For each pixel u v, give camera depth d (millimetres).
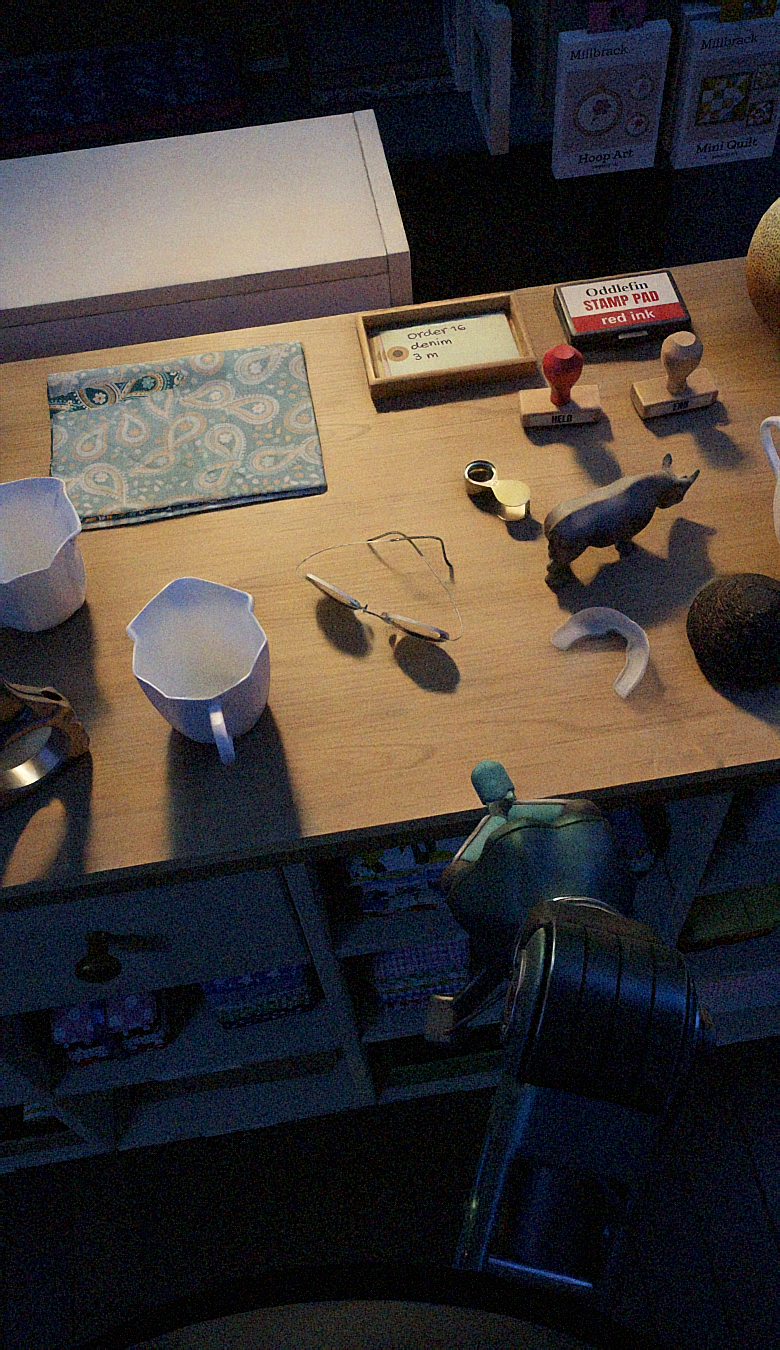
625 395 962
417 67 2329
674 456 924
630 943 467
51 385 977
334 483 925
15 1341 1397
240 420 961
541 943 462
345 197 1087
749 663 790
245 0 2997
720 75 1333
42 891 755
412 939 1017
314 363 999
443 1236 1437
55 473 938
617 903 576
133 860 759
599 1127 445
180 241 1063
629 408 954
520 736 795
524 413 932
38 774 782
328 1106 1438
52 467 942
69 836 770
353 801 774
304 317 1082
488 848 586
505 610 852
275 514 910
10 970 926
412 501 911
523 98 2368
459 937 1026
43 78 2348
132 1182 1486
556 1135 446
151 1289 1420
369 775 784
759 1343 1362
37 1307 1415
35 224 1086
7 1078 1220
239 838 764
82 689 831
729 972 1246
